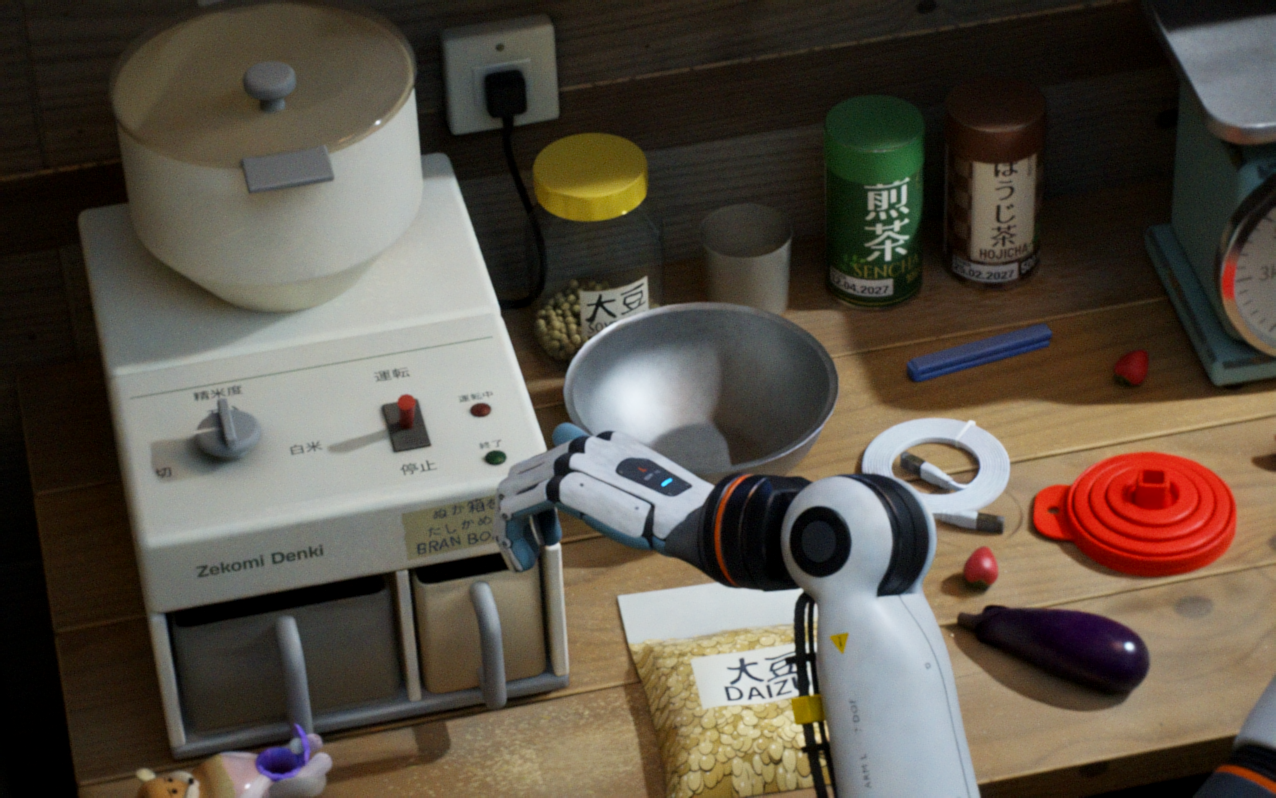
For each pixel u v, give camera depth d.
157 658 2.299
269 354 2.386
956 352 2.658
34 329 2.706
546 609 2.371
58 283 2.686
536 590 2.342
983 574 2.456
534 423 2.319
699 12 2.667
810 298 2.743
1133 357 2.628
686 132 2.727
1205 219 2.632
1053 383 2.647
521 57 2.623
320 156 2.287
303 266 2.347
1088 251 2.776
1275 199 2.515
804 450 2.507
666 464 1.940
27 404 2.679
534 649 2.372
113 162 2.628
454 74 2.619
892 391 2.647
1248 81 2.538
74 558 2.536
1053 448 2.587
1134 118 2.820
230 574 2.269
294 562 2.275
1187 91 2.524
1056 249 2.780
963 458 2.582
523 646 2.368
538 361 2.695
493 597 2.336
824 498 1.824
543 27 2.614
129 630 2.474
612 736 2.370
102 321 2.423
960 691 2.390
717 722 2.331
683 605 2.466
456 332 2.397
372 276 2.449
